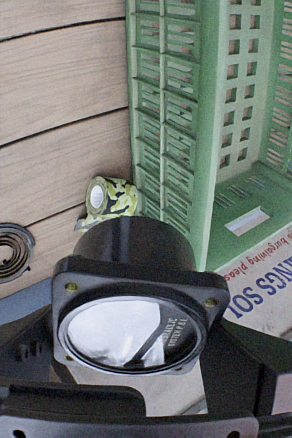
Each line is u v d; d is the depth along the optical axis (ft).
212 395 0.386
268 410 0.248
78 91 1.343
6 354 0.288
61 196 1.568
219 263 1.605
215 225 1.816
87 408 0.201
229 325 0.387
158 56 1.202
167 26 1.089
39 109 1.286
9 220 1.463
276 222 1.825
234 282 5.970
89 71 1.321
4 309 1.598
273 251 6.534
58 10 1.098
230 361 0.339
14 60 1.116
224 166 2.097
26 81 1.190
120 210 1.577
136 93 1.416
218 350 0.380
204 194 1.267
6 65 1.109
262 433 0.193
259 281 5.960
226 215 1.879
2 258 1.541
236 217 1.864
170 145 1.371
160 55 1.156
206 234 1.377
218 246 1.694
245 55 1.700
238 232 6.989
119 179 1.612
